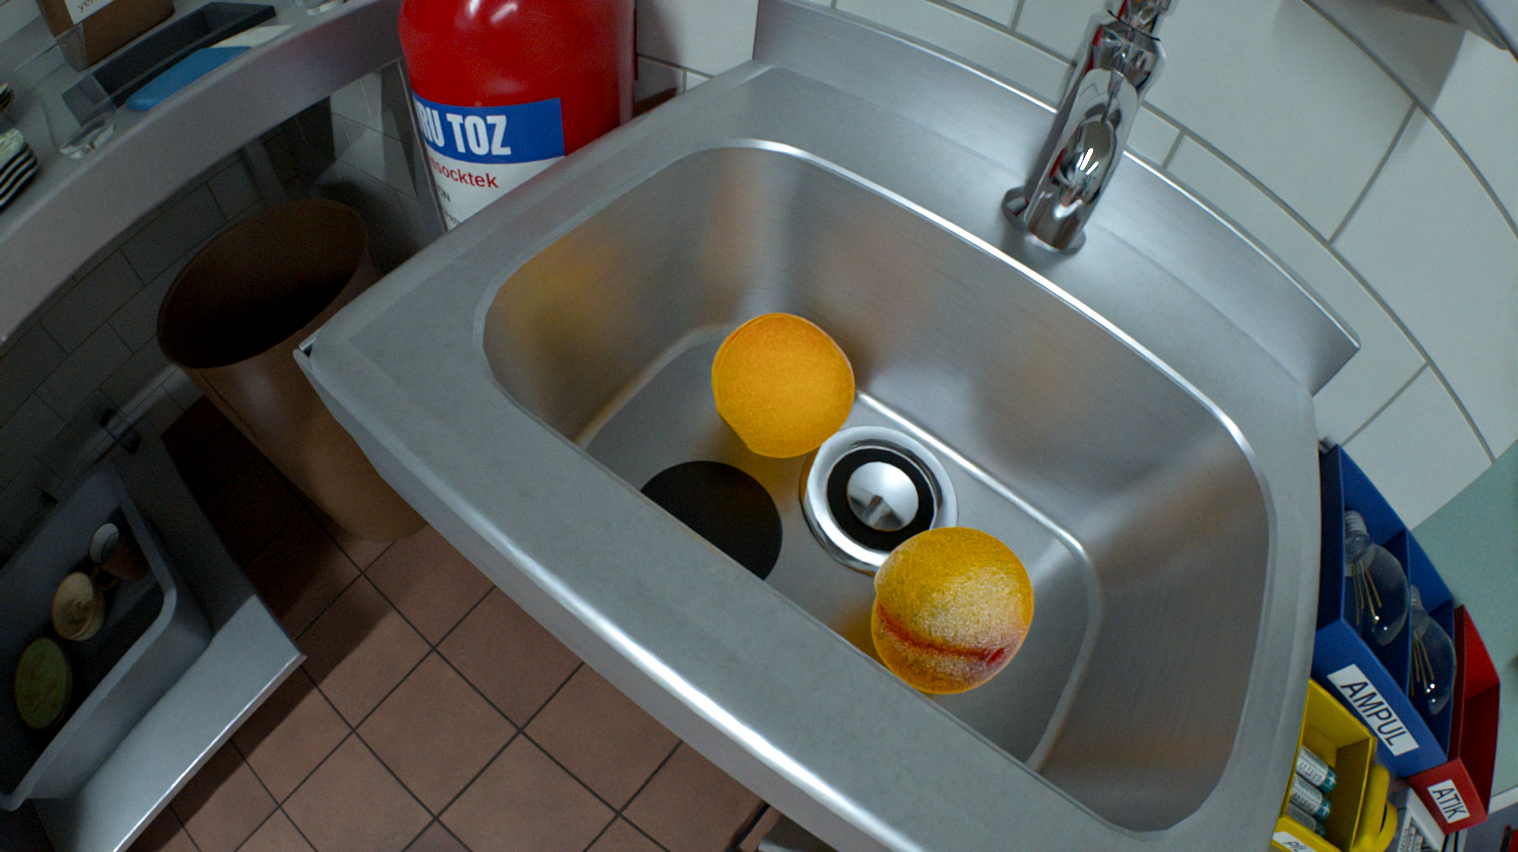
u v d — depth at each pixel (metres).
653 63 0.392
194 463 1.168
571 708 0.927
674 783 0.863
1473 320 0.084
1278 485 0.170
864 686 0.144
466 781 0.861
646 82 0.410
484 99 0.301
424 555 1.065
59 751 0.527
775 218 0.304
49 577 0.736
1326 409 0.197
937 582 0.212
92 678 0.719
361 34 0.362
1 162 0.267
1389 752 0.121
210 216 0.931
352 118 0.742
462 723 0.911
